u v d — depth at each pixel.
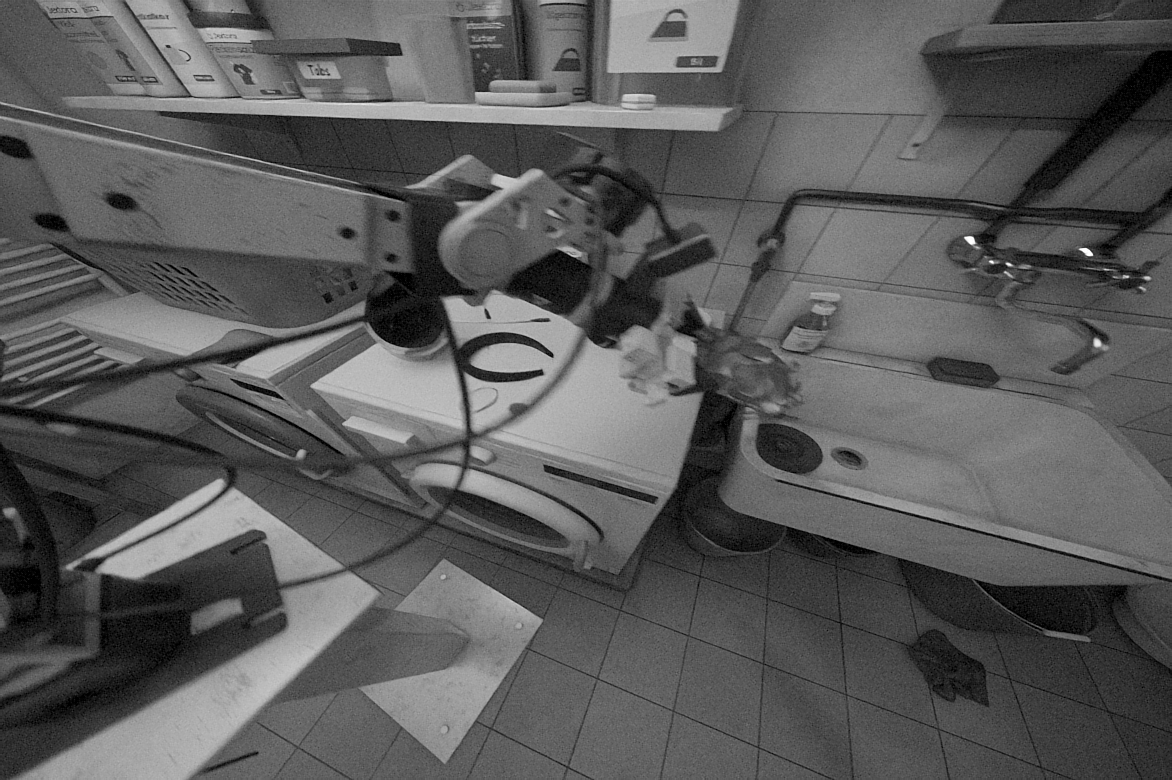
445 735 0.875
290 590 0.328
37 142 0.099
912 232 0.621
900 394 0.795
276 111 0.564
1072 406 0.694
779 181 0.625
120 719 0.260
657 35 0.428
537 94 0.452
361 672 0.565
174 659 0.282
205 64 0.617
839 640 1.035
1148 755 0.860
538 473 0.575
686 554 1.222
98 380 0.133
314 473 0.897
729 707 0.924
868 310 0.743
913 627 1.060
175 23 0.574
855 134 0.547
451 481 0.666
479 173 0.234
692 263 0.259
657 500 0.504
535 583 1.150
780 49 0.504
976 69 0.463
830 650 1.017
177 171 0.117
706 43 0.420
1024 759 0.855
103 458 1.434
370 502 1.369
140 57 0.620
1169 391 0.689
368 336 0.782
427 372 0.627
